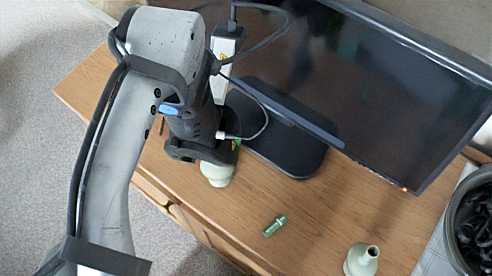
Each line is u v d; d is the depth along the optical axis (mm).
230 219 760
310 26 569
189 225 1112
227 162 597
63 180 1426
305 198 779
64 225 1325
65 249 261
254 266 922
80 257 261
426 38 468
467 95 466
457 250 642
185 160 626
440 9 685
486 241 626
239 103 896
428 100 517
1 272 1212
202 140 553
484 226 659
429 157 599
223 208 774
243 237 739
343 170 810
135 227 1324
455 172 790
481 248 633
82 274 270
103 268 268
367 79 569
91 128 307
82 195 280
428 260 689
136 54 365
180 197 790
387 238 722
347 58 565
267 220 757
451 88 476
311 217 756
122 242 286
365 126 653
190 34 372
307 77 662
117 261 277
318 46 588
